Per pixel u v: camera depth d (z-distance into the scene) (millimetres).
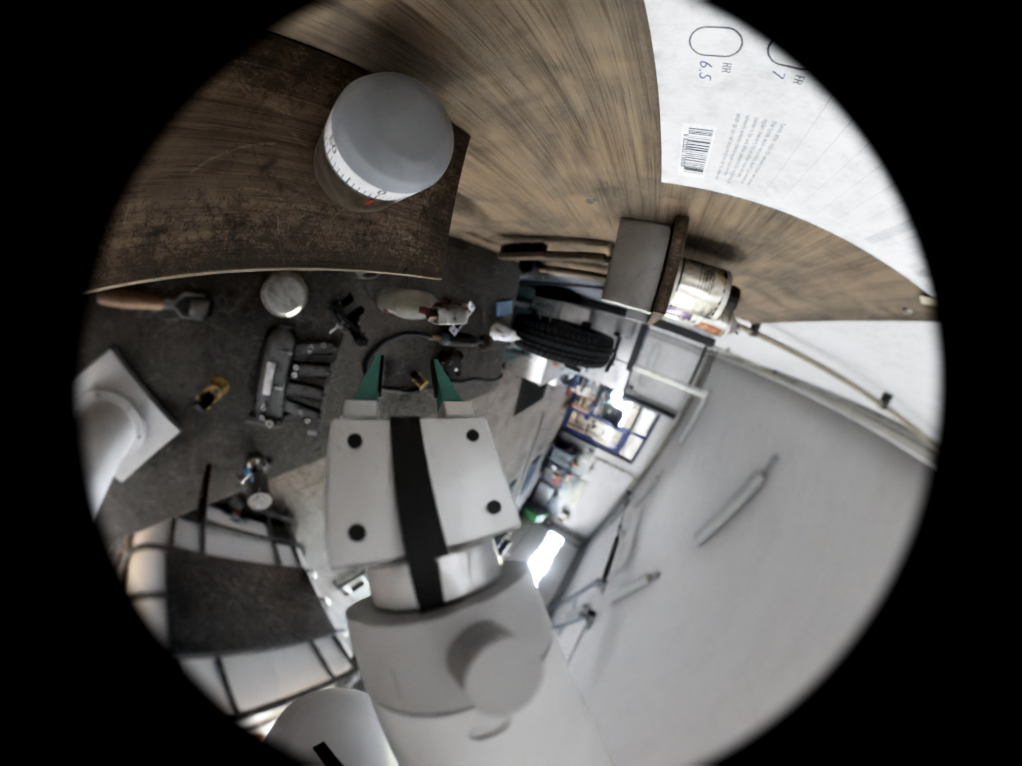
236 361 216
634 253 213
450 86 60
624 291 235
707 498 2132
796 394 1164
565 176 156
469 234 450
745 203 83
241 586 307
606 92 52
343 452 67
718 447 2468
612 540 5055
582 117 76
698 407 3795
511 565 75
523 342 1021
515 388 3177
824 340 218
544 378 1826
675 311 292
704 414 3484
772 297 196
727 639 567
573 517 7872
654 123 62
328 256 91
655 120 59
